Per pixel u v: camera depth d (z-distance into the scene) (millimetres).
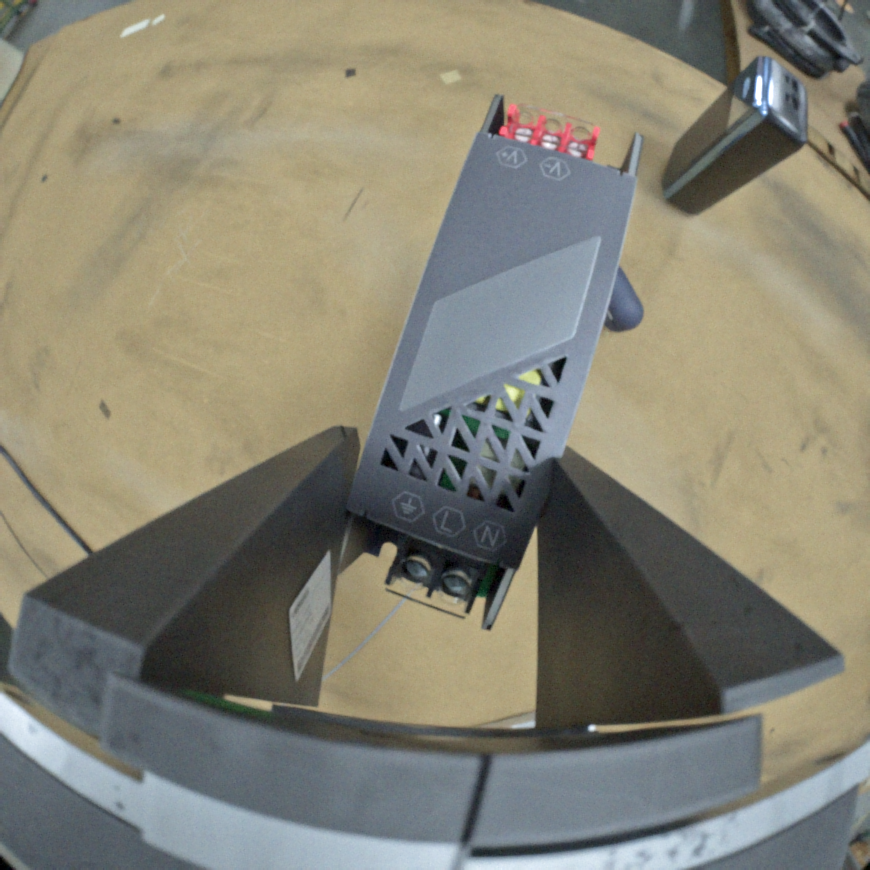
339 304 334
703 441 331
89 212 334
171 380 346
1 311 350
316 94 316
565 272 104
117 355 347
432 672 361
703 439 331
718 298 319
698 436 331
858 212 295
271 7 303
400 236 327
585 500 78
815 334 315
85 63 312
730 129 186
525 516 106
